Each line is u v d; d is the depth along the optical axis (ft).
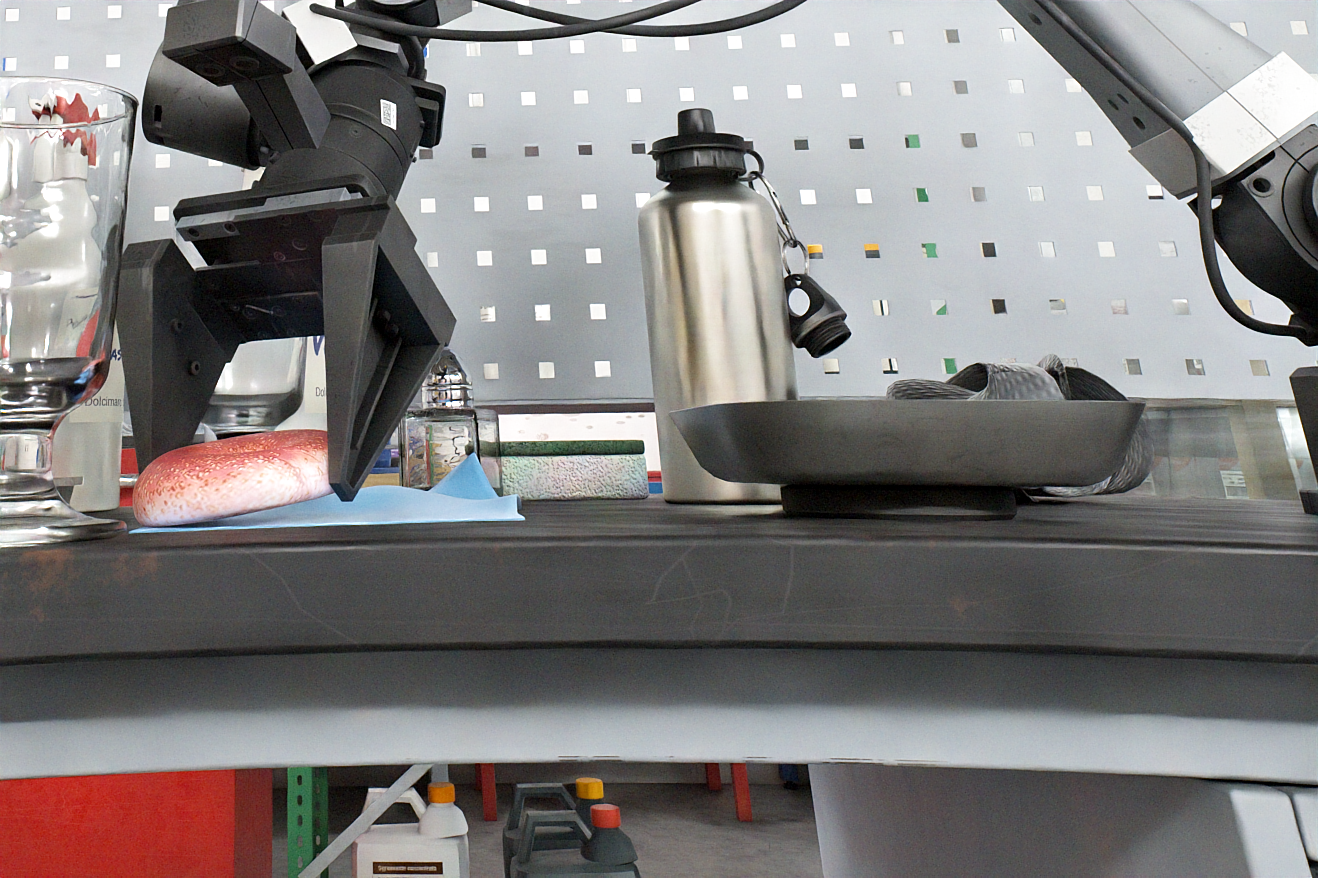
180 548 1.440
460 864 7.988
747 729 1.514
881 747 1.508
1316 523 1.953
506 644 1.406
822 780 2.833
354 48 2.312
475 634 1.408
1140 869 1.664
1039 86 3.437
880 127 3.416
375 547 1.434
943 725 1.513
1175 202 3.351
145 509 1.824
